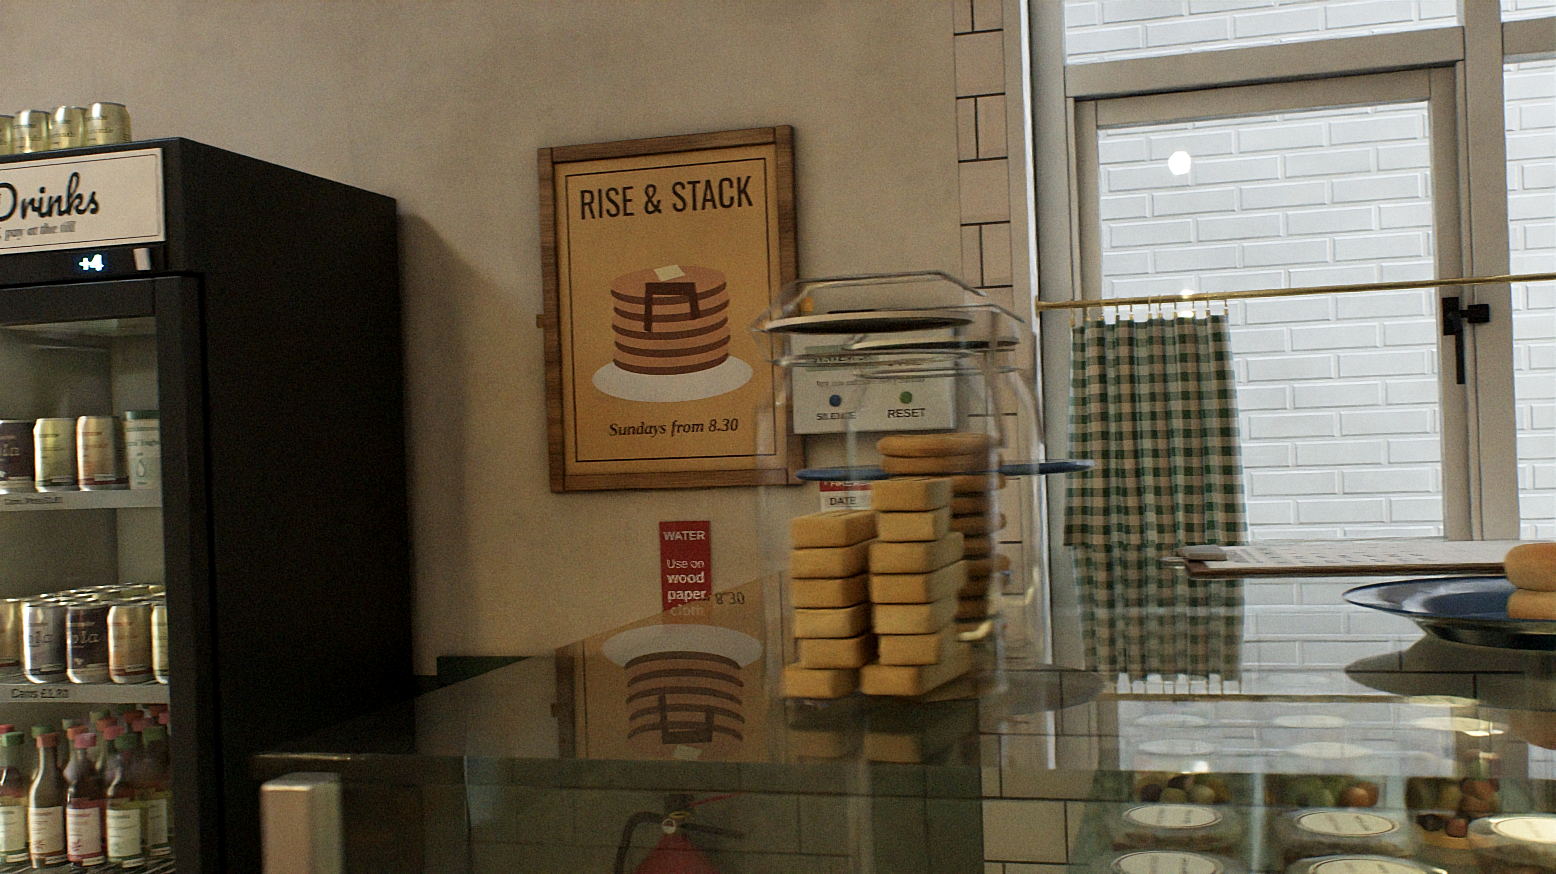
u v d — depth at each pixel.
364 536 2.521
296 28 2.757
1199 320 2.439
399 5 2.701
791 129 2.494
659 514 2.579
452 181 2.677
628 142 2.566
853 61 2.483
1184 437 2.387
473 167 2.666
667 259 2.559
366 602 2.520
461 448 2.676
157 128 2.836
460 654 2.680
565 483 2.602
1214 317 2.365
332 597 2.422
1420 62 2.377
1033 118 2.538
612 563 2.602
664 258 2.560
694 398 2.548
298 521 2.338
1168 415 2.400
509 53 2.646
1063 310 2.525
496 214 2.655
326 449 2.421
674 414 2.558
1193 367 2.378
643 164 2.569
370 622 2.530
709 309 2.540
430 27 2.685
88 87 2.876
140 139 2.847
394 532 2.616
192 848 2.095
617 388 2.585
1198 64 2.464
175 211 2.101
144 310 2.108
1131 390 2.403
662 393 2.563
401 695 2.619
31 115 2.396
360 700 2.491
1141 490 2.409
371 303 2.570
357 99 2.725
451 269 2.678
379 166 2.714
